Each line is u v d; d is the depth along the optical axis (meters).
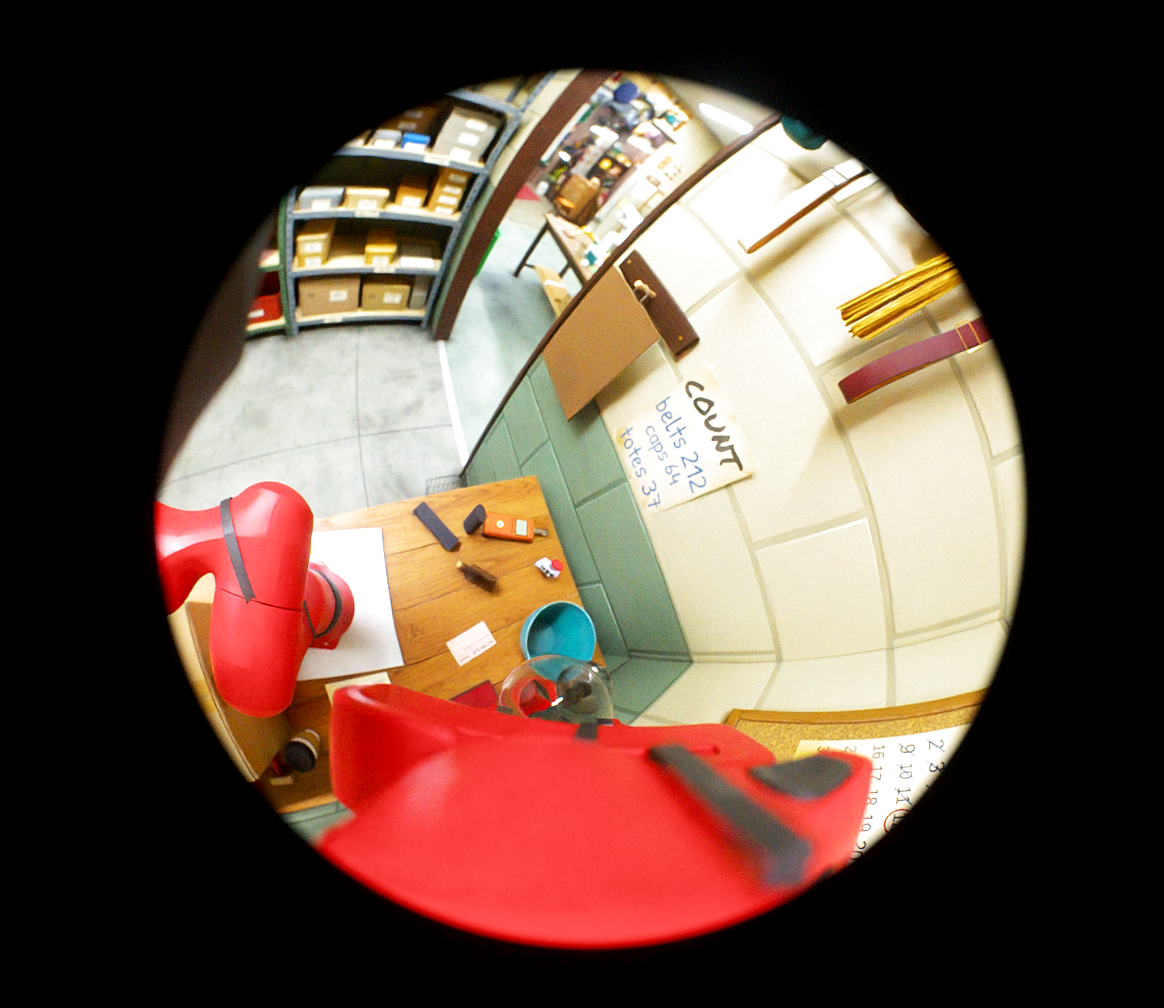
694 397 0.500
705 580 0.572
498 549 0.716
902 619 0.277
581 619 0.692
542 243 3.014
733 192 0.301
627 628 0.783
